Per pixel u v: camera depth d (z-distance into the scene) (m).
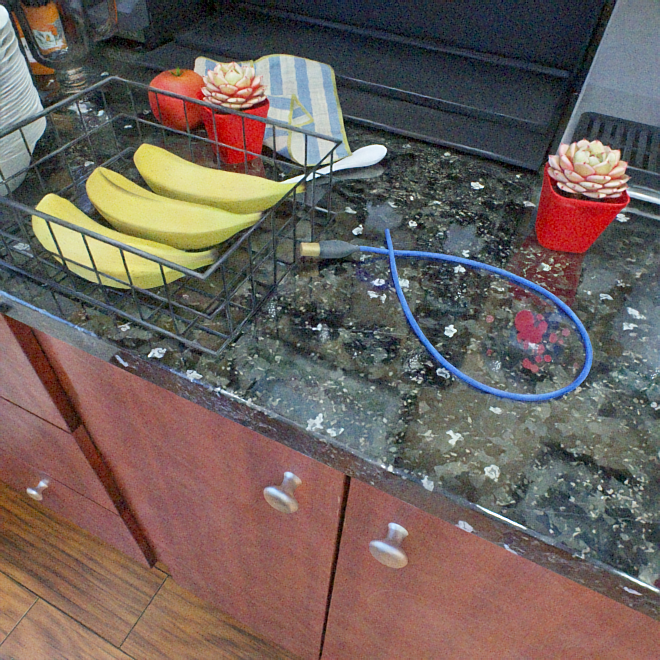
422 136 0.555
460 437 0.320
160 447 0.537
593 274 0.429
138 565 1.113
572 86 0.656
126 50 0.705
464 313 0.392
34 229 0.395
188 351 0.357
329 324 0.379
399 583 0.488
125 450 0.595
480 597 0.429
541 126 0.559
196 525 0.667
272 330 0.373
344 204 0.481
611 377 0.357
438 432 0.322
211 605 1.067
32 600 1.059
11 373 0.597
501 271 0.421
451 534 0.381
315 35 0.732
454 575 0.424
